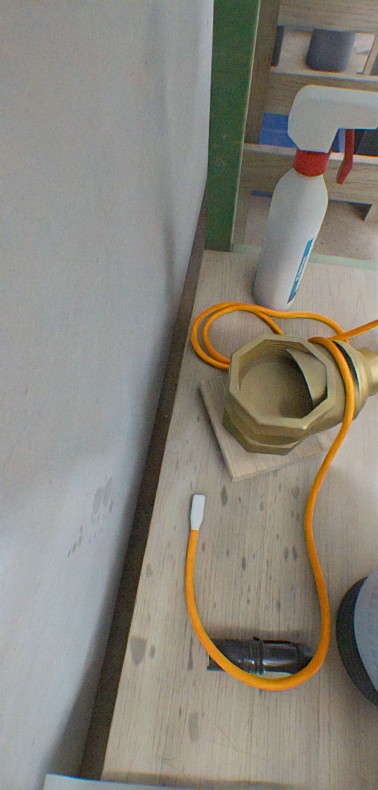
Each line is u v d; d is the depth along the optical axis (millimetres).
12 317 175
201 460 416
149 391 548
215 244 546
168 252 542
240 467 396
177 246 613
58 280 215
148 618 350
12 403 185
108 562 438
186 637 345
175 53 420
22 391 193
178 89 459
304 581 367
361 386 356
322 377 353
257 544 381
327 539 385
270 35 456
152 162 384
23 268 178
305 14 805
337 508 398
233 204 485
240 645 325
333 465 418
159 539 380
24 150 167
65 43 189
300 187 363
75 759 415
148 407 558
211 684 330
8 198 160
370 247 818
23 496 210
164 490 401
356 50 1171
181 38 439
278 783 305
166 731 316
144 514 566
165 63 383
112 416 370
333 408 356
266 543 381
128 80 284
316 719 322
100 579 411
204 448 422
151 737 314
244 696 327
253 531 386
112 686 476
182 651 340
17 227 169
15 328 178
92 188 244
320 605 352
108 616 479
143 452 568
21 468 203
